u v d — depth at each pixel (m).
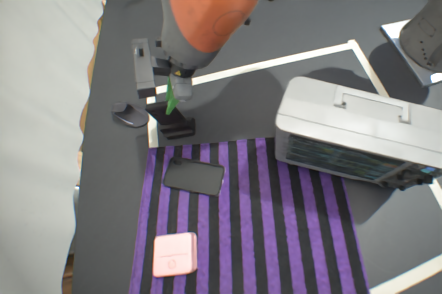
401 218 0.520
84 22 0.781
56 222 0.460
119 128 0.641
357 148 0.370
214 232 0.506
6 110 0.422
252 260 0.477
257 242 0.496
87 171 0.575
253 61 0.762
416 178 0.420
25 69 0.497
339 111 0.403
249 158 0.597
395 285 0.450
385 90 0.705
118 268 0.466
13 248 0.368
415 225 0.511
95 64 0.764
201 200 0.542
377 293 0.444
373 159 0.396
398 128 0.388
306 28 0.839
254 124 0.650
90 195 0.544
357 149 0.377
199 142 0.622
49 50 0.578
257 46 0.795
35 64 0.522
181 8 0.307
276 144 0.469
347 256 0.479
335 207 0.533
